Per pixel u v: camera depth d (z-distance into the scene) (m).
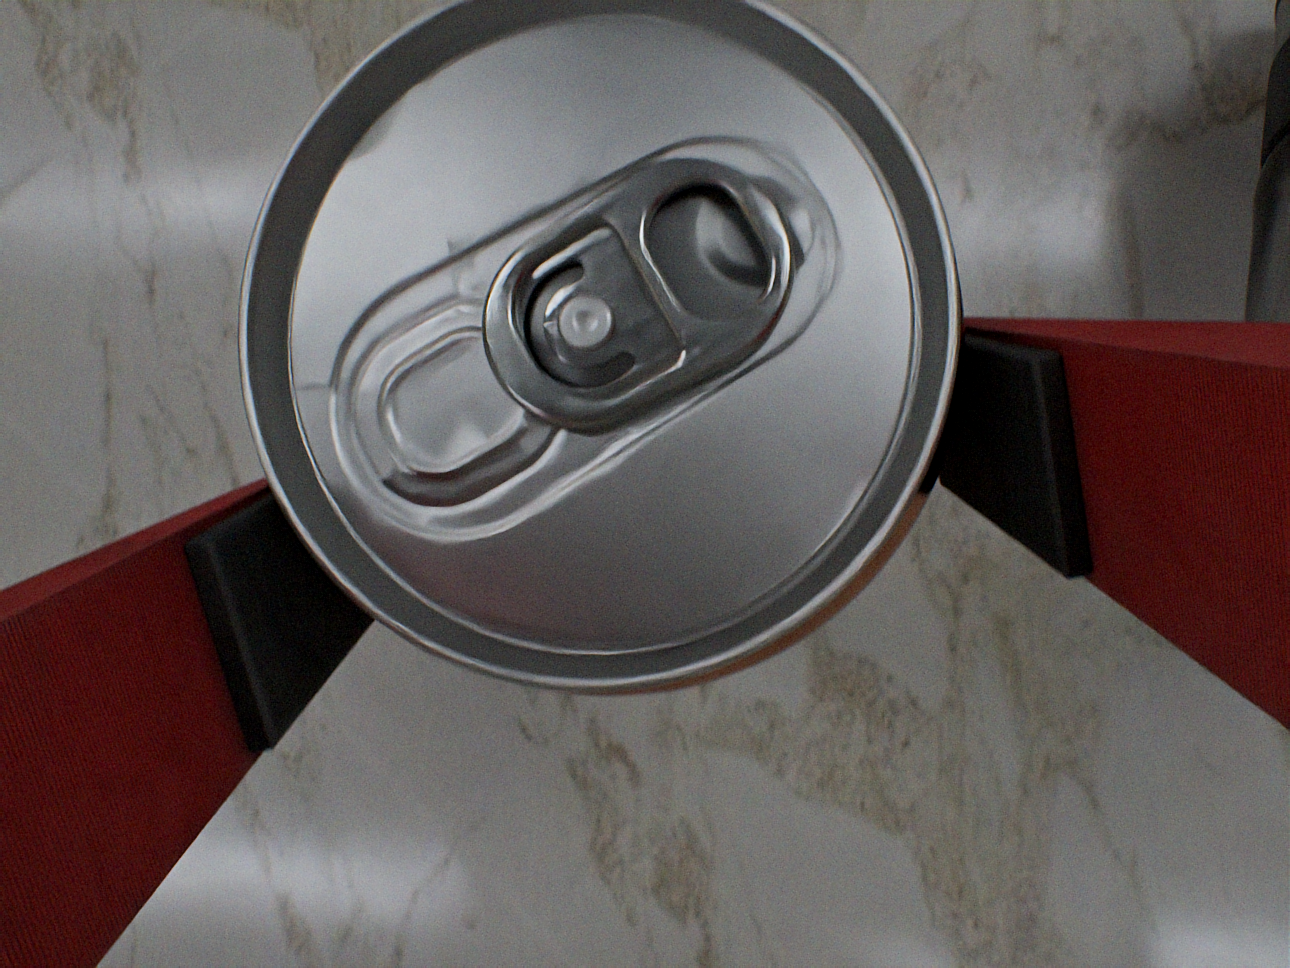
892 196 0.077
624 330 0.076
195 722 0.067
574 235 0.076
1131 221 0.213
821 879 0.213
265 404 0.079
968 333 0.089
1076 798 0.208
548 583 0.076
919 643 0.213
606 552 0.076
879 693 0.214
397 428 0.078
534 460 0.077
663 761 0.218
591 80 0.078
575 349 0.076
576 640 0.076
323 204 0.080
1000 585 0.212
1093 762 0.208
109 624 0.060
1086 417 0.067
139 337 0.236
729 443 0.075
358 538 0.080
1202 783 0.206
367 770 0.225
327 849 0.225
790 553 0.075
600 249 0.076
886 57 0.220
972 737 0.211
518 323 0.076
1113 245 0.213
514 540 0.077
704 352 0.074
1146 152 0.213
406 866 0.223
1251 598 0.051
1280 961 0.202
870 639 0.214
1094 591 0.210
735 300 0.076
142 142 0.239
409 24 0.077
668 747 0.218
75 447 0.237
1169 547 0.059
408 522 0.078
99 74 0.241
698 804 0.217
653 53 0.078
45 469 0.237
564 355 0.076
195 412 0.234
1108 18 0.215
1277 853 0.203
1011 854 0.209
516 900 0.220
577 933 0.218
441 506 0.078
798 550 0.075
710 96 0.077
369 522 0.078
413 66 0.080
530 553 0.077
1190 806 0.206
